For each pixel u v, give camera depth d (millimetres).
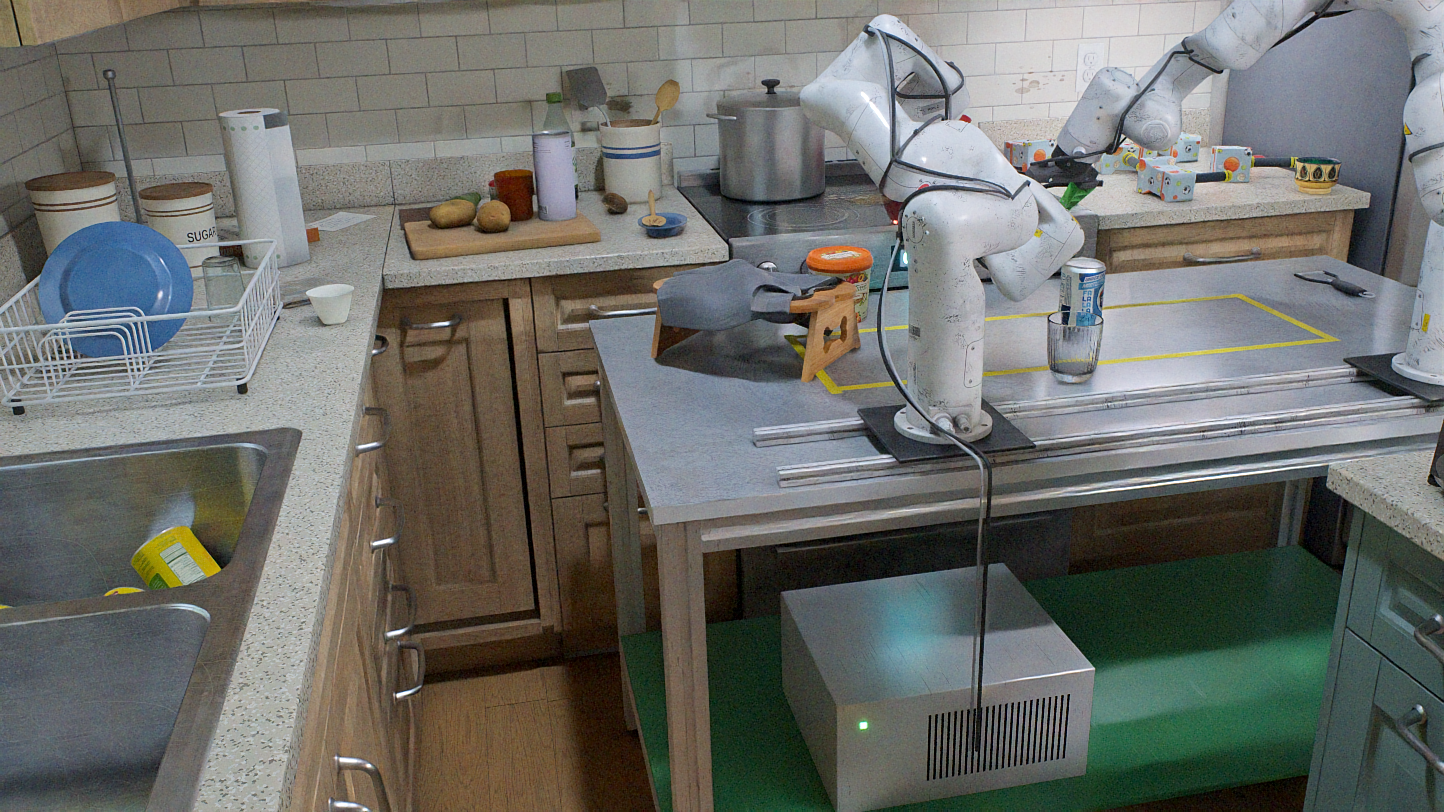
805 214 2595
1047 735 1896
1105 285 2305
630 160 2729
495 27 2761
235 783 906
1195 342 1986
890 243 2443
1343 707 1428
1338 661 1432
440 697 2606
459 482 2489
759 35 2890
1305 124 2875
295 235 2333
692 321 1891
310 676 1072
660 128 2768
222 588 1175
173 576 1455
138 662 1160
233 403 1651
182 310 1788
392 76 2752
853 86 1594
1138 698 2126
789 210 2636
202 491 1522
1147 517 2860
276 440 1518
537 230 2454
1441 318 1691
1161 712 2087
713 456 1617
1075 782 1926
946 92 1688
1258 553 2592
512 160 2860
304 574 1201
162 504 1517
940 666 1886
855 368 1918
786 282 1993
